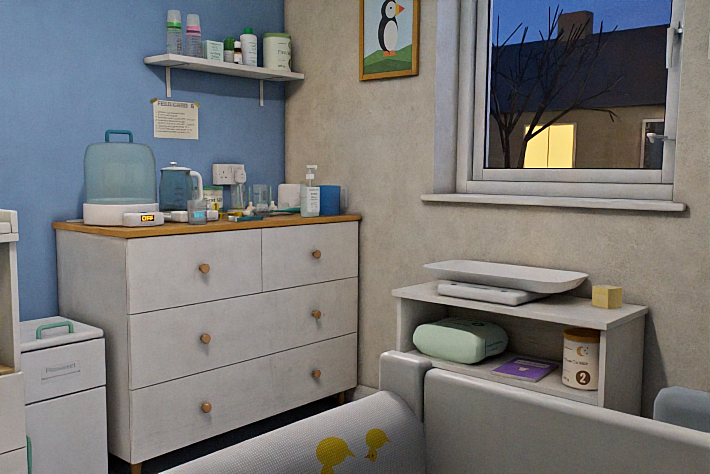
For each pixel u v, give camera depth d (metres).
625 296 2.273
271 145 3.227
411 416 0.546
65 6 2.464
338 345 2.956
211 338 2.448
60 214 2.505
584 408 0.461
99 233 2.263
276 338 2.682
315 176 3.171
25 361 2.057
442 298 2.328
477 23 2.780
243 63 2.965
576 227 2.365
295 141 3.241
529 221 2.479
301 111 3.200
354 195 3.022
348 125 3.015
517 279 2.220
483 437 0.509
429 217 2.766
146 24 2.703
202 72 2.912
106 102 2.603
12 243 1.872
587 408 0.460
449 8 2.732
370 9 2.867
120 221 2.310
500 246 2.564
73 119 2.514
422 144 2.762
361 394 3.064
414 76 2.764
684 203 2.125
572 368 2.120
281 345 2.705
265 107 3.182
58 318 2.388
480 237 2.617
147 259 2.232
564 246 2.398
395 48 2.798
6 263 1.887
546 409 0.474
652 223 2.199
